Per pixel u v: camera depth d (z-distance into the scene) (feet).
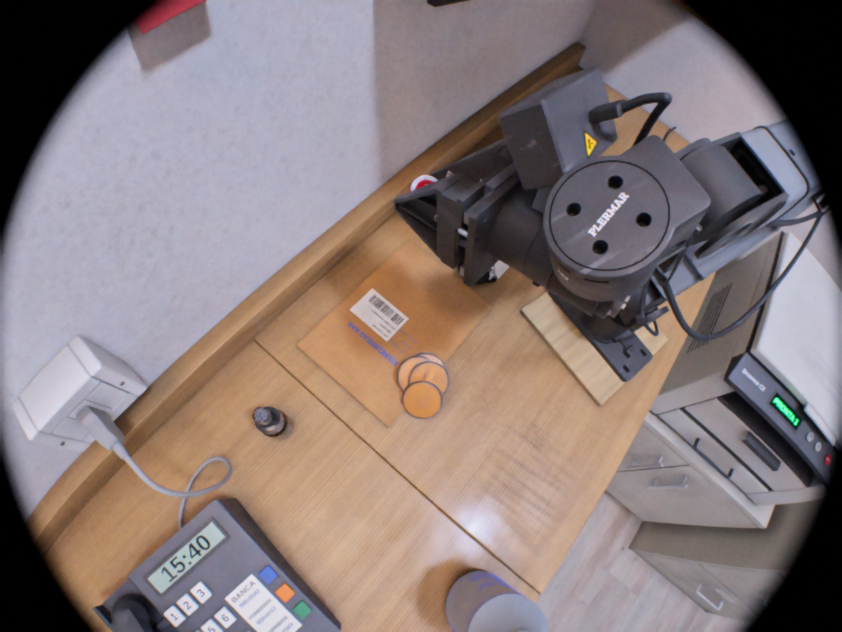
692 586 3.868
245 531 1.310
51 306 0.884
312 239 1.774
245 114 1.021
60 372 0.966
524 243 0.841
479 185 0.834
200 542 1.255
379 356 1.777
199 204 1.109
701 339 1.007
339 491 1.569
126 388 1.142
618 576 4.285
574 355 1.889
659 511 3.858
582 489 1.692
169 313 1.310
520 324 1.944
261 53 0.919
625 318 1.581
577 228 0.569
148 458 1.510
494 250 0.916
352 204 1.852
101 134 0.726
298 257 1.738
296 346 1.761
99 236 0.892
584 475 1.715
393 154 1.838
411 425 1.700
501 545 1.570
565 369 1.888
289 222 1.546
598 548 4.379
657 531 4.159
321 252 1.762
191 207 1.091
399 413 1.696
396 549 1.518
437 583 1.490
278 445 1.602
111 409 1.140
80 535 1.357
